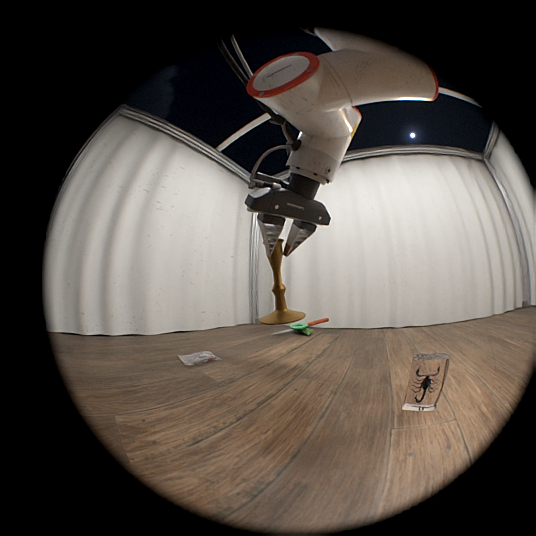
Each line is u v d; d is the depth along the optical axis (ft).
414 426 0.285
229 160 2.432
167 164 1.461
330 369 0.965
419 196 1.884
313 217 0.856
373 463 0.193
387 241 2.189
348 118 0.417
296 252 2.868
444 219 1.660
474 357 0.500
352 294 2.395
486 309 1.153
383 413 0.427
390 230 2.136
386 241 2.204
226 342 1.598
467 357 0.553
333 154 0.565
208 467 0.166
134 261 1.281
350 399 0.587
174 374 0.686
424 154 1.709
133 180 1.024
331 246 2.584
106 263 0.888
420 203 1.880
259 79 0.196
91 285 0.685
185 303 1.967
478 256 1.311
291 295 2.824
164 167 1.435
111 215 0.878
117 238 0.998
